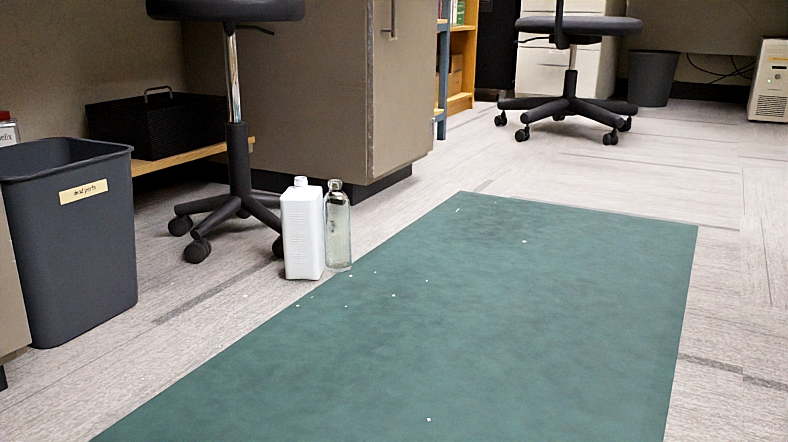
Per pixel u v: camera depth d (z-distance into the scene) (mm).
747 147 2574
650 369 999
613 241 1533
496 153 2421
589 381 965
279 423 861
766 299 1248
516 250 1470
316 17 1642
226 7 1207
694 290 1283
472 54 3314
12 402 904
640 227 1631
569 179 2077
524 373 984
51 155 1177
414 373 980
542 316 1163
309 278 1300
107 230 1087
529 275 1337
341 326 1119
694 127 2978
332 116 1708
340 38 1628
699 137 2756
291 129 1783
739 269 1388
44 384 946
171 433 839
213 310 1177
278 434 839
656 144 2609
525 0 3288
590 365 1008
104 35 1692
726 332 1121
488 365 1004
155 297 1225
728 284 1313
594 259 1424
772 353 1055
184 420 865
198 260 1374
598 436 843
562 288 1278
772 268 1395
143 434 836
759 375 992
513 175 2117
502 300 1224
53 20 1558
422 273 1340
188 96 1742
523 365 1006
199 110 1663
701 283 1316
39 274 987
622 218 1698
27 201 941
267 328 1110
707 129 2934
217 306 1192
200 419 867
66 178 992
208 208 1505
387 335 1091
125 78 1774
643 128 2939
